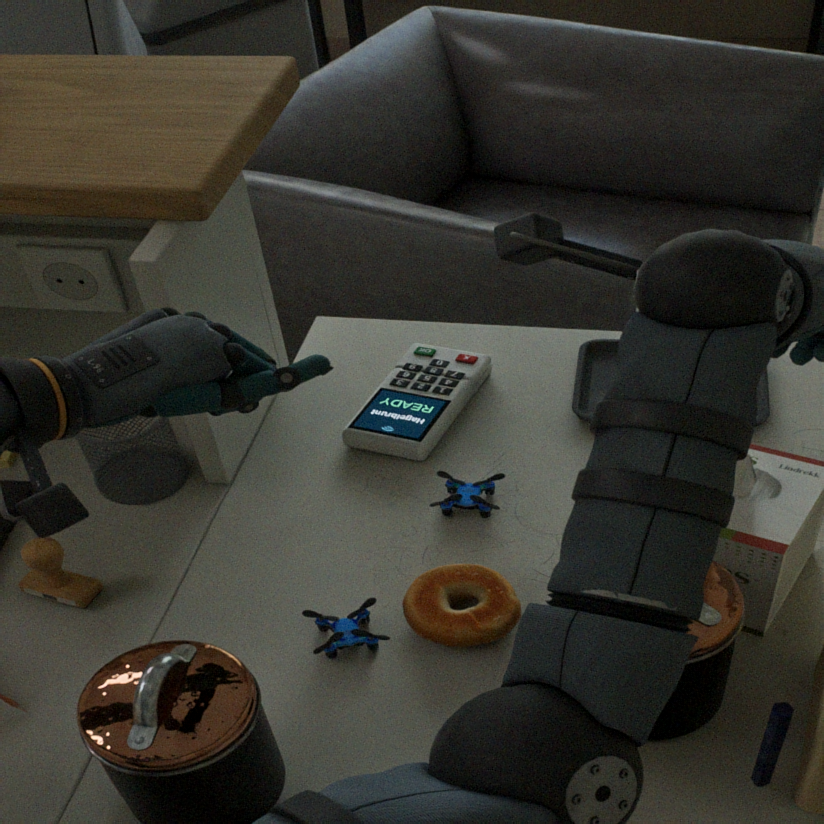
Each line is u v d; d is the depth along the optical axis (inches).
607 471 20.16
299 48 100.26
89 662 38.78
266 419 47.39
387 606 39.58
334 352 50.37
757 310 20.44
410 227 60.71
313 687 37.32
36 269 45.00
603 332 49.95
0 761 36.16
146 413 29.06
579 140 76.33
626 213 75.55
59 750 36.29
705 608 31.60
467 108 79.40
